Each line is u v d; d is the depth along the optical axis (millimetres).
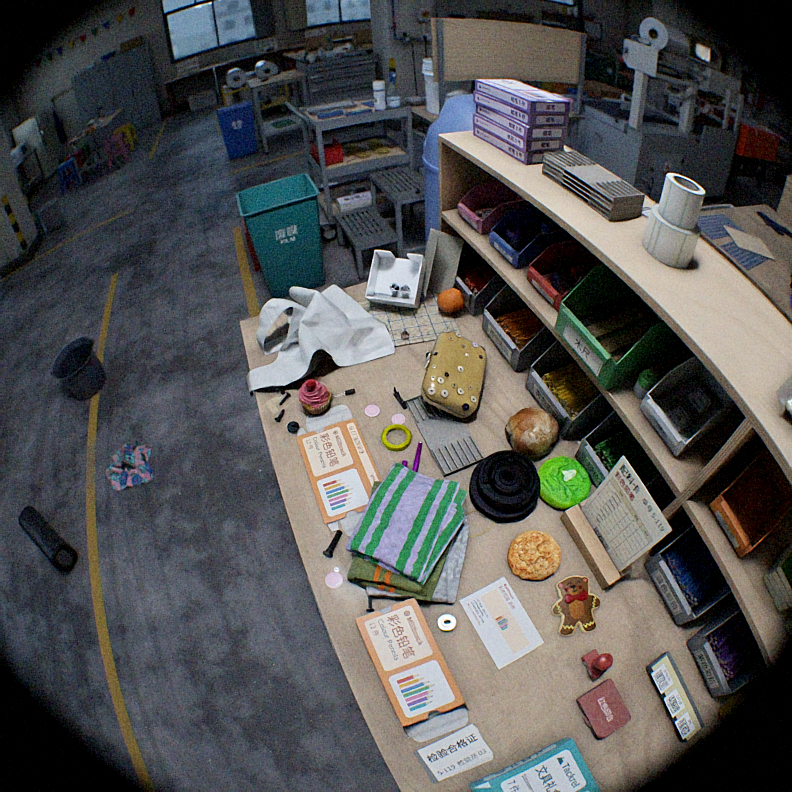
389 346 995
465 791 411
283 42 6513
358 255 2323
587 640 562
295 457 833
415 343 1008
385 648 569
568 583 626
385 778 911
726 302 478
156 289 2579
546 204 639
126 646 1183
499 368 948
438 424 861
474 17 7163
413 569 630
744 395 375
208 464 1724
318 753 976
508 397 896
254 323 1091
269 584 1392
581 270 838
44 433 1853
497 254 886
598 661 488
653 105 2947
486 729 486
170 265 2752
